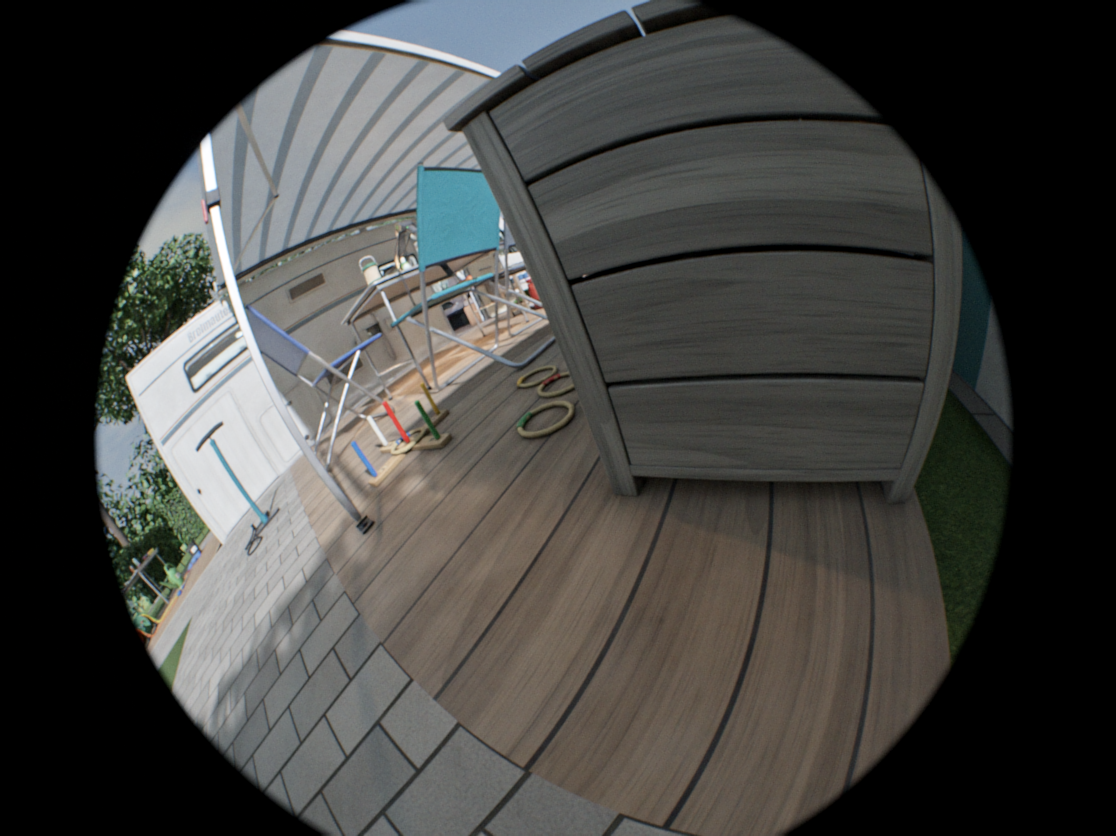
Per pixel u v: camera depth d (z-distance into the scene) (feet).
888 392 0.462
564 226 0.753
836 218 0.318
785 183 0.349
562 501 1.523
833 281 0.436
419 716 0.673
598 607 0.961
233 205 1.765
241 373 5.225
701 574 0.902
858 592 0.476
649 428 1.089
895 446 0.506
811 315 0.539
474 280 4.299
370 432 4.580
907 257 0.280
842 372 0.558
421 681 0.828
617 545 1.171
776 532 0.872
